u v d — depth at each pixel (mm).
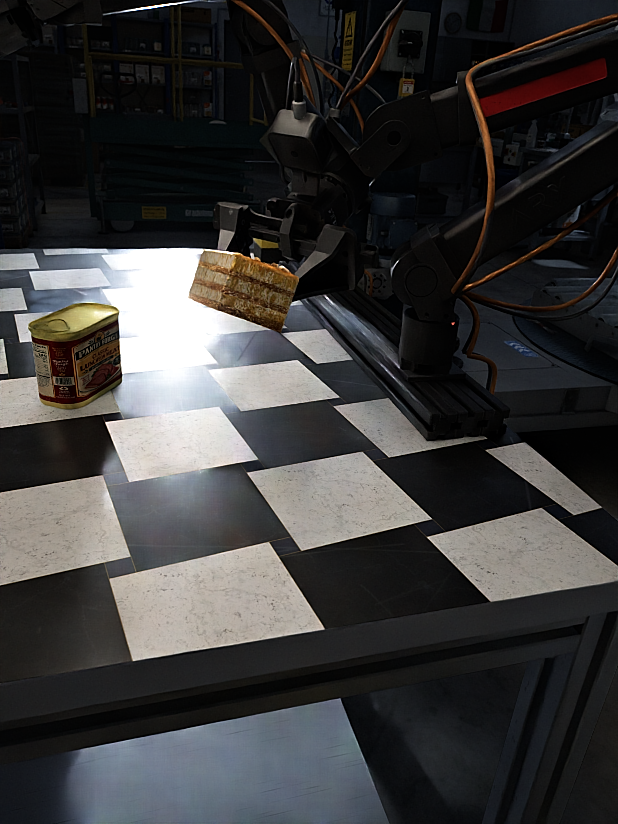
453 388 704
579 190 629
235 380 764
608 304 2578
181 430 647
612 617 523
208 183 5762
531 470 617
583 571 487
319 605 438
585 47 579
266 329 932
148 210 5603
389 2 1838
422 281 666
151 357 813
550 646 509
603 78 587
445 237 661
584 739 583
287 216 603
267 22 861
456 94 603
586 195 630
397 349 802
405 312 721
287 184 676
